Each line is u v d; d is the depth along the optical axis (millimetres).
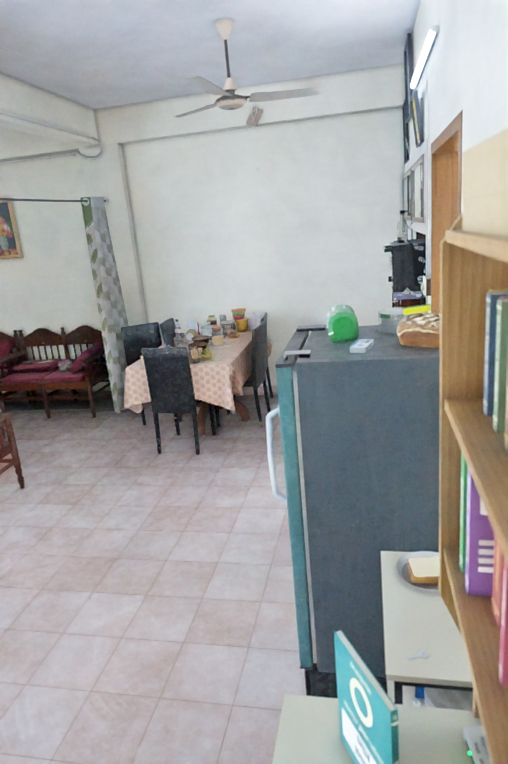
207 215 5556
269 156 5277
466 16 1900
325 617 1968
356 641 1971
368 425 1729
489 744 659
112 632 2595
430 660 1305
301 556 1915
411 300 3517
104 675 2344
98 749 2006
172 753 1964
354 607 1932
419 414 1686
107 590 2909
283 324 5725
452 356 944
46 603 2850
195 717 2100
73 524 3622
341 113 4991
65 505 3894
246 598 2744
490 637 820
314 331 2169
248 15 3338
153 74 4380
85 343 6178
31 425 5702
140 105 5271
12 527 3657
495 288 899
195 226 5612
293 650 2383
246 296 5717
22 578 3084
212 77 4627
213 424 4908
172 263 5772
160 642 2503
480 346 930
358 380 1693
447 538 1043
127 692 2245
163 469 4337
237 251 5601
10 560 3273
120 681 2304
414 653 1330
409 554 1693
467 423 851
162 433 5122
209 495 3843
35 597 2907
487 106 1622
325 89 4917
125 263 5759
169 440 4933
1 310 6335
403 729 1138
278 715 2076
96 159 5505
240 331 5623
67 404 6241
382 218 5237
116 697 2226
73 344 6216
